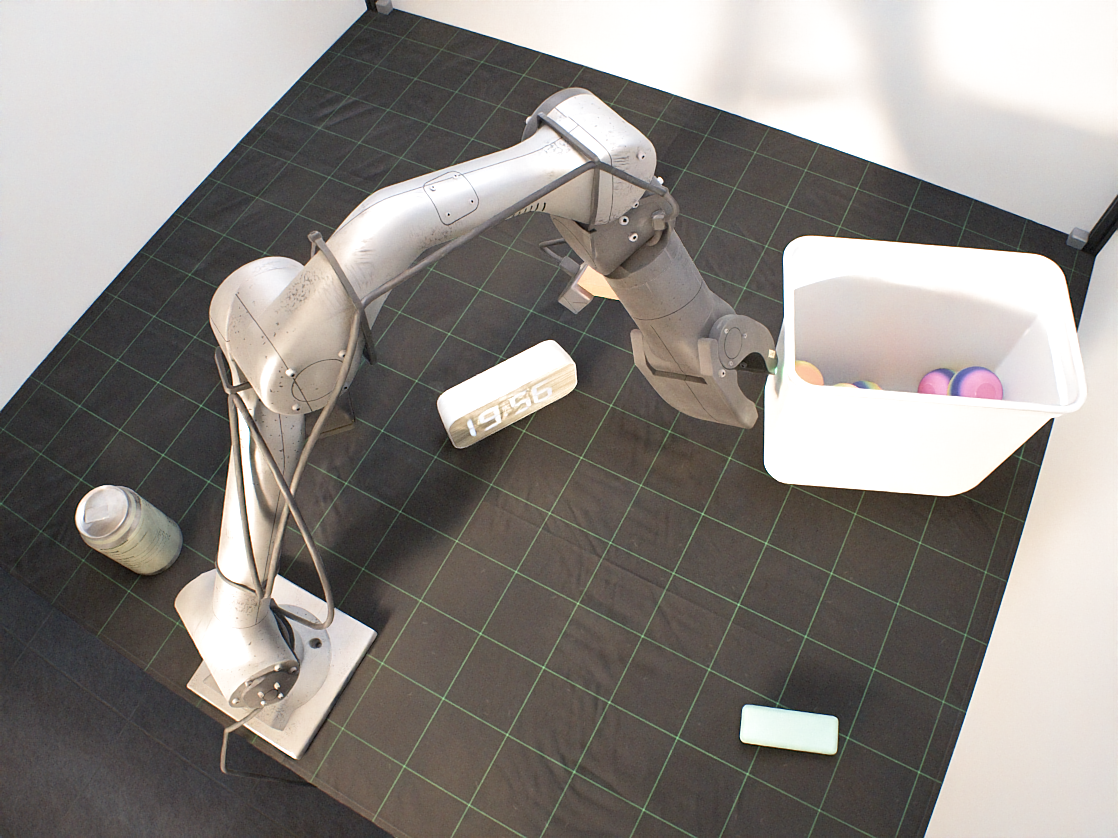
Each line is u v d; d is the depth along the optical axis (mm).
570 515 859
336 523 866
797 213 1028
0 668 1612
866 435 731
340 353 452
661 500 861
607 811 727
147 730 1547
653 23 1050
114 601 836
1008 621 749
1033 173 953
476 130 1120
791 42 974
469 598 823
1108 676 511
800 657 781
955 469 775
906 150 1021
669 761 744
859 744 741
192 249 1049
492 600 821
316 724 760
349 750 760
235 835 1455
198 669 787
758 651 786
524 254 1017
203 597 678
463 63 1186
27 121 833
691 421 902
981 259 707
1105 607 561
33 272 919
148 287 1025
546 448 895
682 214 1035
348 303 439
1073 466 756
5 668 1612
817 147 1079
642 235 587
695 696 769
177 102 1008
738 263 996
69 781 1506
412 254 461
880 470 796
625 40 1096
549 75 1165
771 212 1031
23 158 848
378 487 883
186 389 951
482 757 753
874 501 849
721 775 736
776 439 773
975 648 775
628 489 869
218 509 879
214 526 871
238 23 1041
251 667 653
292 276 462
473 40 1209
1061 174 933
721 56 1042
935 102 943
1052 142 906
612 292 728
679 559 832
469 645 801
